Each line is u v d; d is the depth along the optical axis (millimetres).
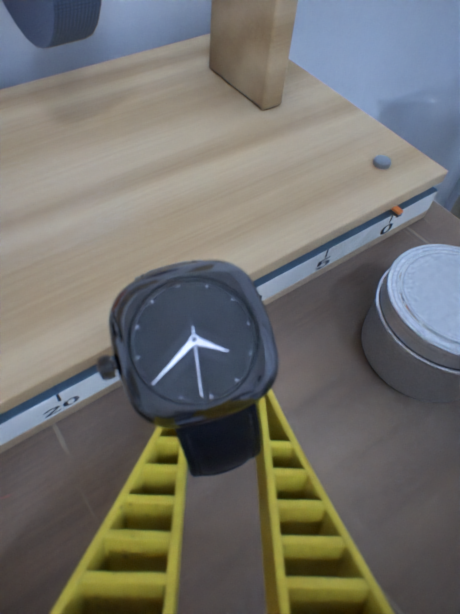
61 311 206
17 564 181
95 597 96
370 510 201
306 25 455
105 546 103
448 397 223
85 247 228
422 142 758
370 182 269
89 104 295
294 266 248
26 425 201
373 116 627
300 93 318
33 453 206
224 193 256
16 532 188
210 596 179
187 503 198
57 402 203
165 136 282
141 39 368
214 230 240
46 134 276
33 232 231
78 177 256
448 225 306
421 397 226
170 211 246
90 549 99
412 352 206
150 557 105
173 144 278
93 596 96
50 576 180
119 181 256
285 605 92
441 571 189
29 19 207
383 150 287
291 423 221
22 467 202
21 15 214
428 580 187
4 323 200
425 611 181
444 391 218
